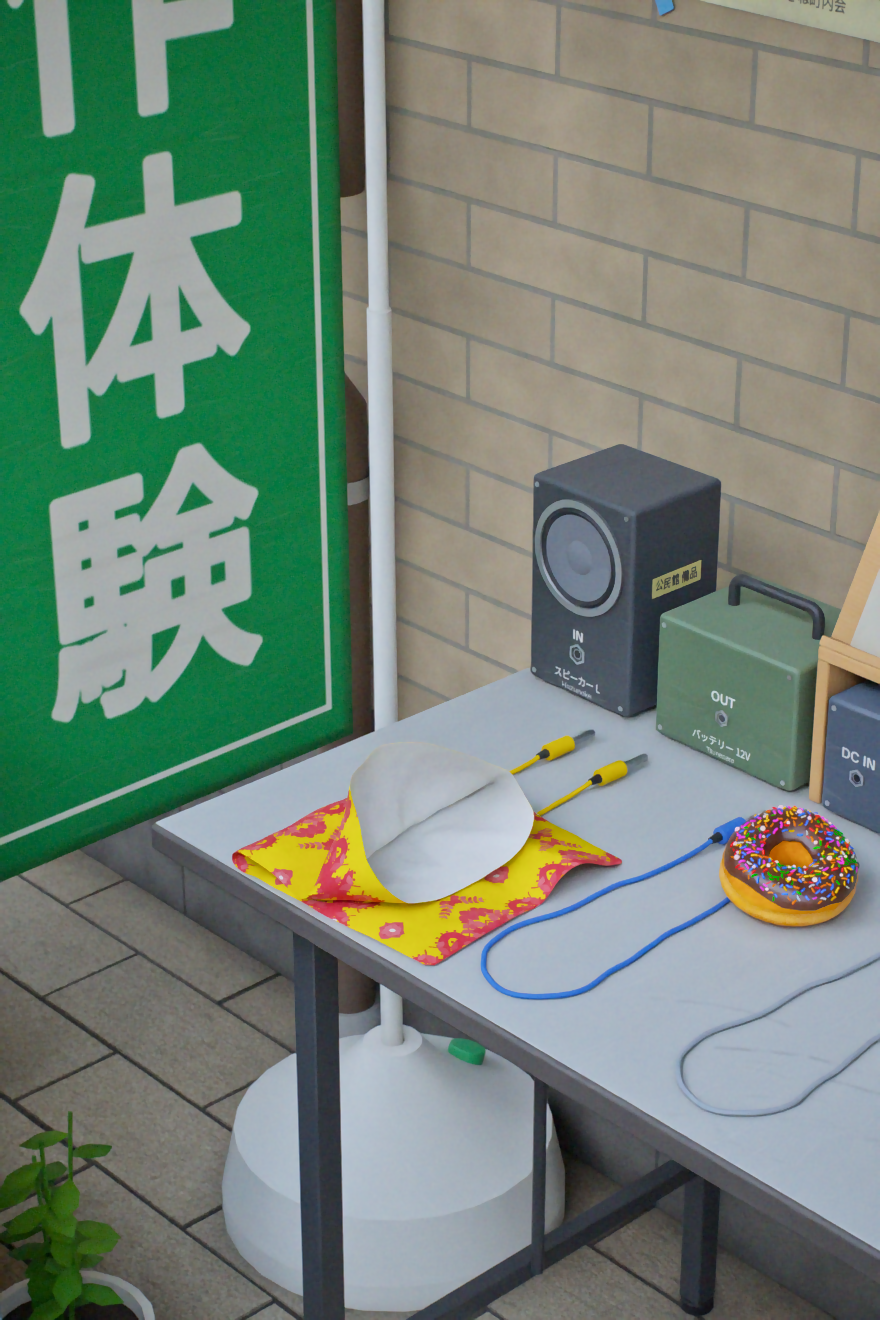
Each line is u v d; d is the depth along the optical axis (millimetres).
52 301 2126
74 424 2181
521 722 2258
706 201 2318
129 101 2115
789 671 2094
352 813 1974
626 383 2458
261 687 2425
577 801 2133
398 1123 2673
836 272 2233
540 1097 2327
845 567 2325
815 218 2232
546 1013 1856
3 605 2191
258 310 2277
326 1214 2184
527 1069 1828
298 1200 2638
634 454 2288
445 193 2565
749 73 2239
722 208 2306
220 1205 2797
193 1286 2677
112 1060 3036
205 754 2404
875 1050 1815
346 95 2548
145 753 2353
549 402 2544
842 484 2298
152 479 2257
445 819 2100
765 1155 1708
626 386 2460
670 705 2207
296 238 2280
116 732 2321
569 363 2507
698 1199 2578
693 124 2302
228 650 2382
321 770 2180
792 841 1990
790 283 2274
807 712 2114
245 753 2439
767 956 1923
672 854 2056
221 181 2204
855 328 2236
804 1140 1722
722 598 2212
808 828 1985
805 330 2277
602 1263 2710
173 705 2358
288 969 3181
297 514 2386
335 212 2301
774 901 1937
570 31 2378
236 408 2296
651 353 2423
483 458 2640
